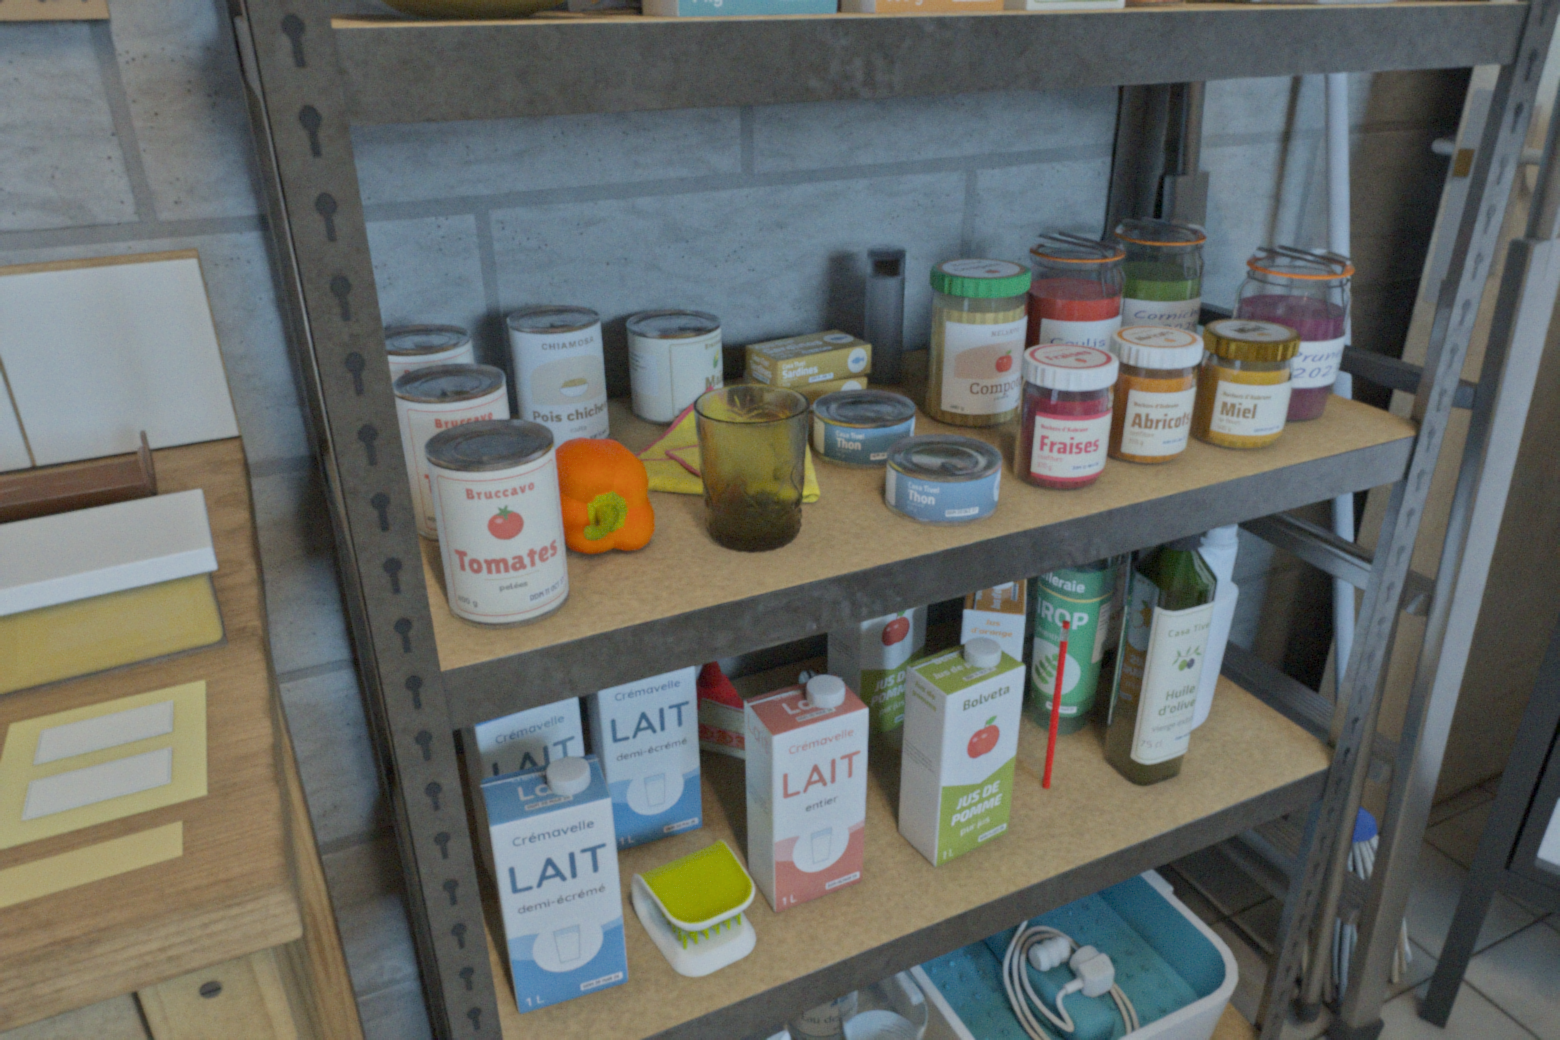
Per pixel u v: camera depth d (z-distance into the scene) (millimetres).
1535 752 1224
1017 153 1166
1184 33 684
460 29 508
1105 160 1217
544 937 824
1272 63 723
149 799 503
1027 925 1362
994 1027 1277
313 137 496
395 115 510
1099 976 1250
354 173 509
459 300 973
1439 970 1386
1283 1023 1423
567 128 955
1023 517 811
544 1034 833
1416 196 1459
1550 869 1259
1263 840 1392
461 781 1102
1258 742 1147
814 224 1093
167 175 841
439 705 638
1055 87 659
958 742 934
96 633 586
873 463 894
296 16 475
